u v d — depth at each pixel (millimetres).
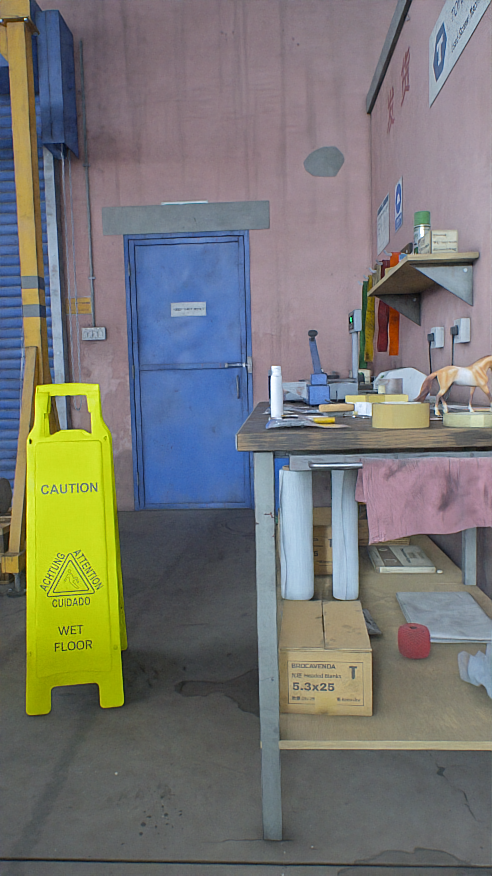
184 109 4448
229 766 1543
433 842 1273
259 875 1200
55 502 1870
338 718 1347
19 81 3015
